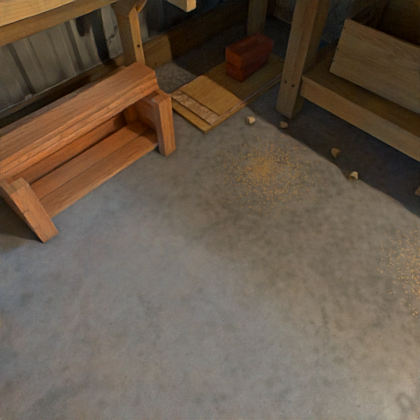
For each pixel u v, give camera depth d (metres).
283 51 1.967
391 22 1.526
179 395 1.000
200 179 1.440
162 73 1.829
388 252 1.273
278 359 1.060
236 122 1.637
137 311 1.130
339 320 1.130
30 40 1.359
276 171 1.475
